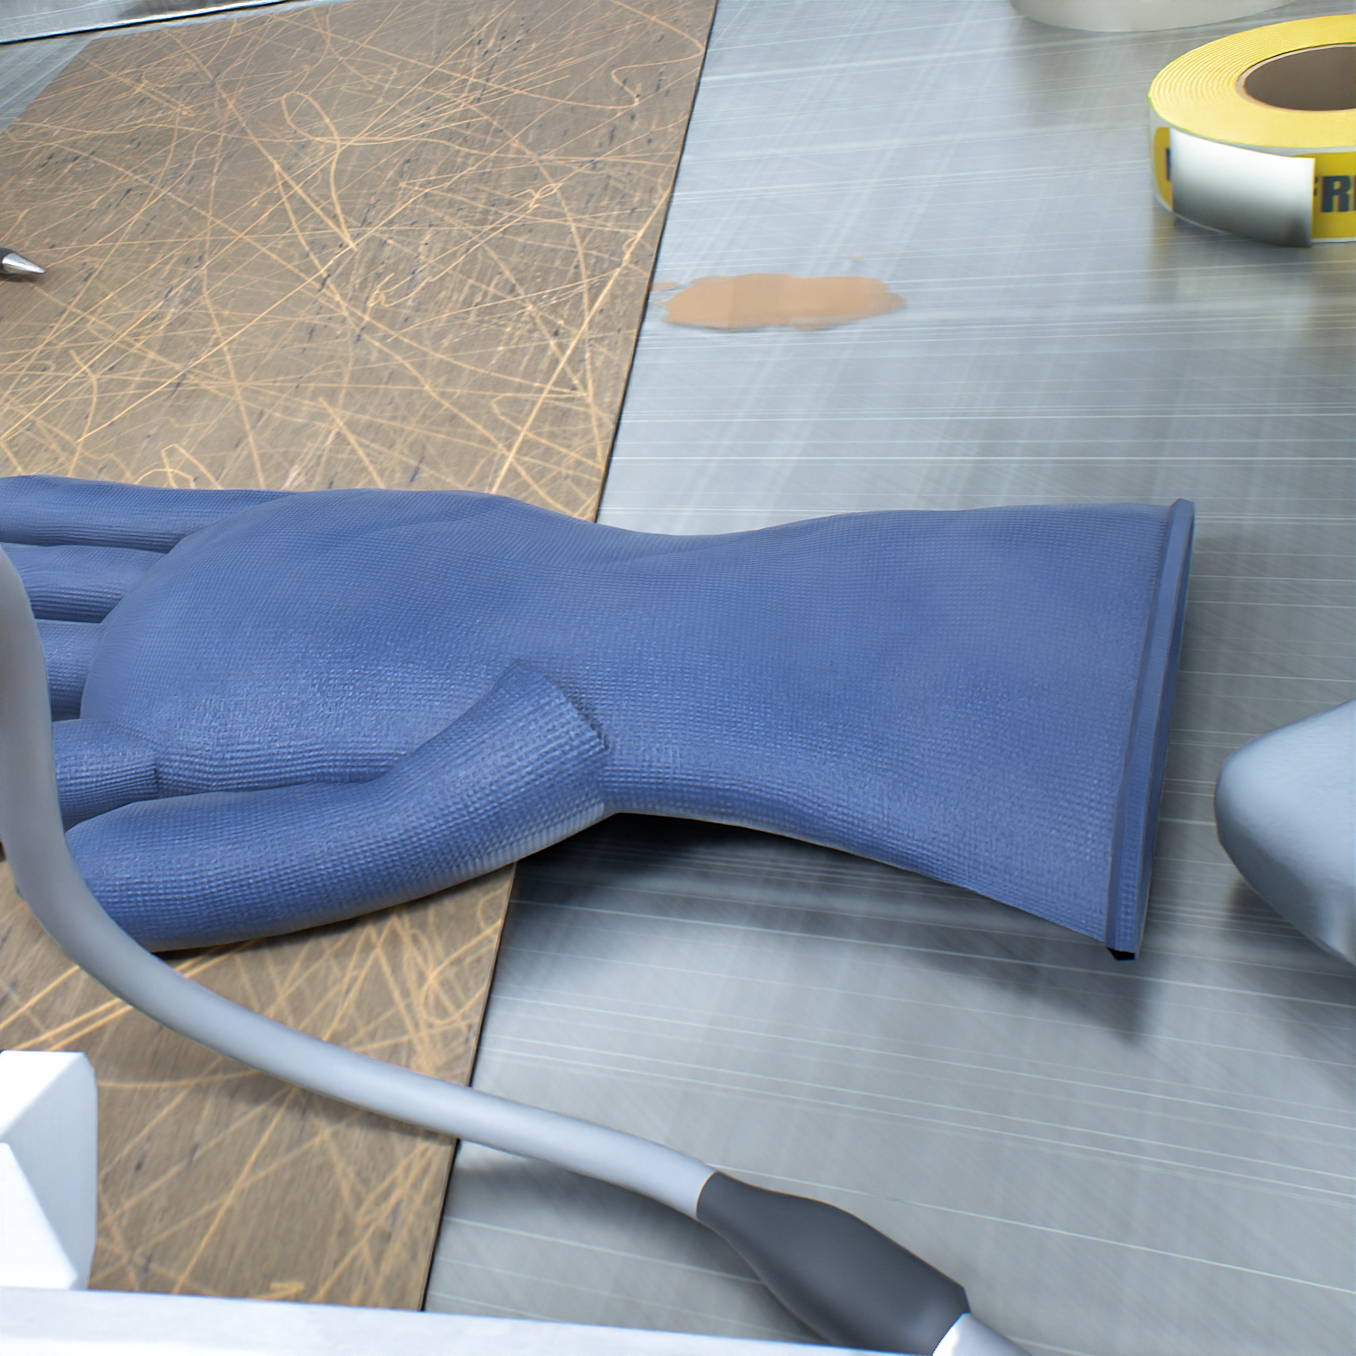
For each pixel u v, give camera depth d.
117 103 0.755
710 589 0.341
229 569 0.365
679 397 0.458
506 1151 0.276
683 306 0.496
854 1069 0.282
